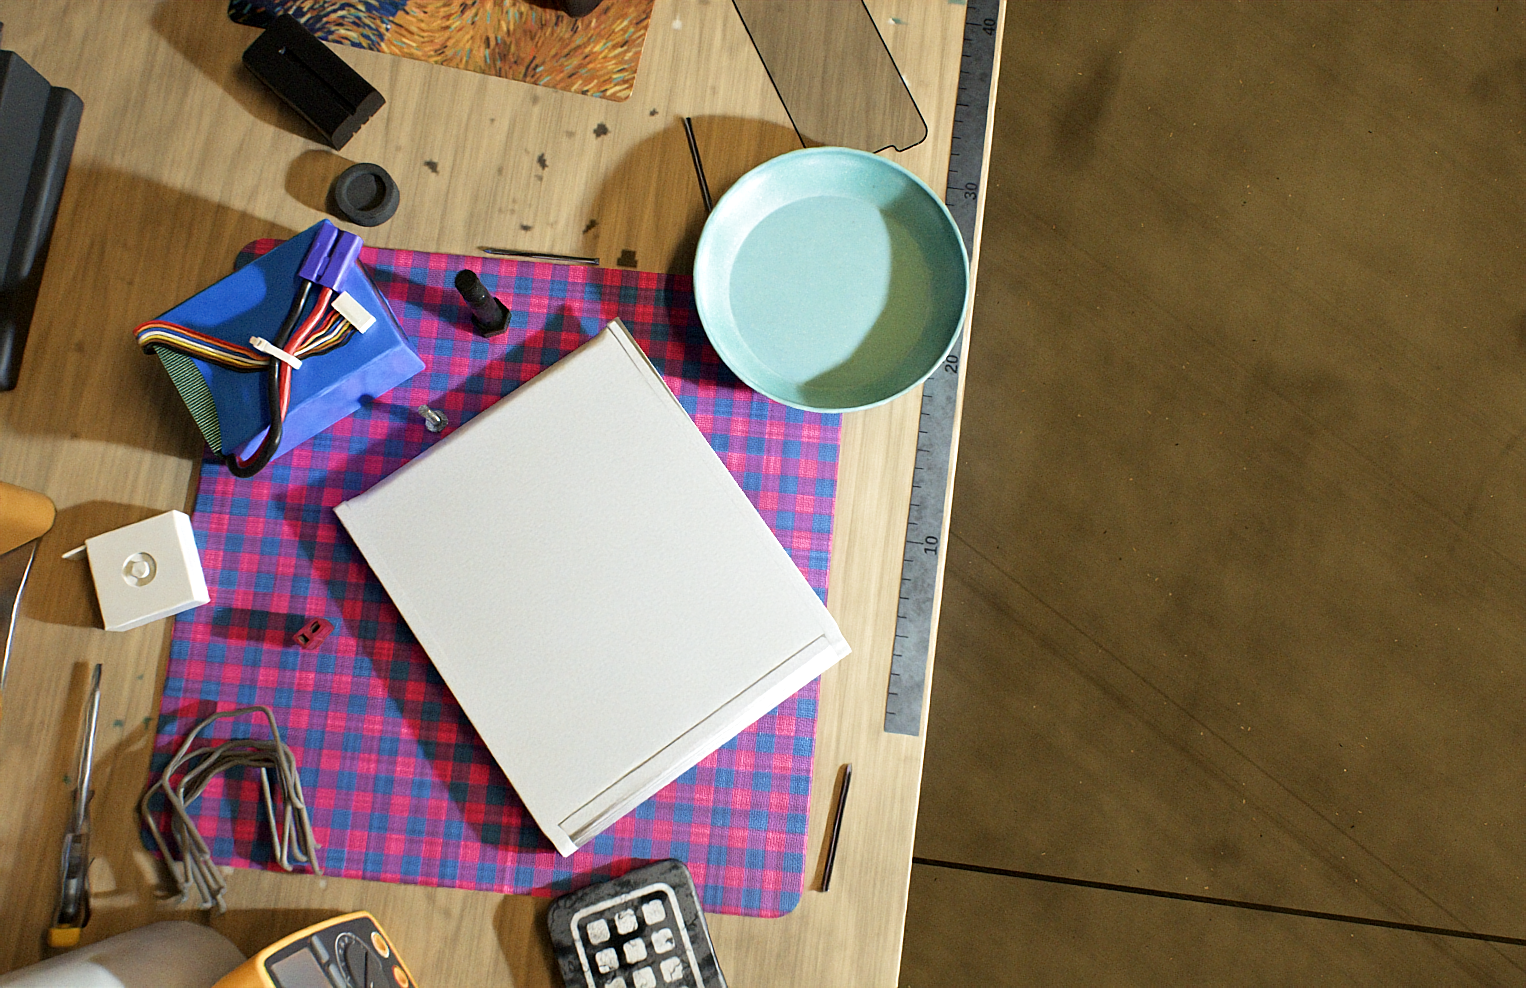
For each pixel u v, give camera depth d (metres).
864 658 0.641
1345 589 1.531
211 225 0.679
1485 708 1.507
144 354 0.667
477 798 0.627
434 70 0.695
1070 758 1.496
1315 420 1.566
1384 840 1.481
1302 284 1.596
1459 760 1.496
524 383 0.663
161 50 0.696
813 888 0.622
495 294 0.671
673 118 0.690
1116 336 1.584
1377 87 1.641
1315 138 1.629
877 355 0.662
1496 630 1.522
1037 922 1.464
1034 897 1.469
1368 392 1.572
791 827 0.625
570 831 0.608
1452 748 1.499
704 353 0.666
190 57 0.696
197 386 0.616
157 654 0.641
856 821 0.628
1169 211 1.612
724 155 0.687
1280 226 1.609
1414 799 1.489
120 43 0.697
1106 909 1.467
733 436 0.658
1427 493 1.551
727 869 0.622
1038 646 1.518
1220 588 1.530
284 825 0.596
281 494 0.653
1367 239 1.606
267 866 0.621
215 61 0.695
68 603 0.645
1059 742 1.499
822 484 0.654
